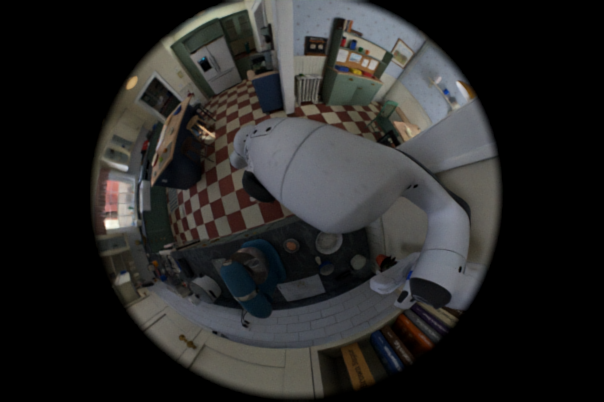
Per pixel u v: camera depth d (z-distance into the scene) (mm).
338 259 585
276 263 549
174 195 1524
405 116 1226
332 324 265
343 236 597
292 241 588
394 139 736
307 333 238
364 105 1675
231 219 1503
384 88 1152
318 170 70
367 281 494
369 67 673
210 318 260
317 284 569
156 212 1045
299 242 595
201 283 422
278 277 531
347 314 301
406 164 68
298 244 565
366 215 67
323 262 571
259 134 102
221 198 1528
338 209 69
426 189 69
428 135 97
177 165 941
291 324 328
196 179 1449
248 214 1511
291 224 603
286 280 573
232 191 1537
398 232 332
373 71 742
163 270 488
